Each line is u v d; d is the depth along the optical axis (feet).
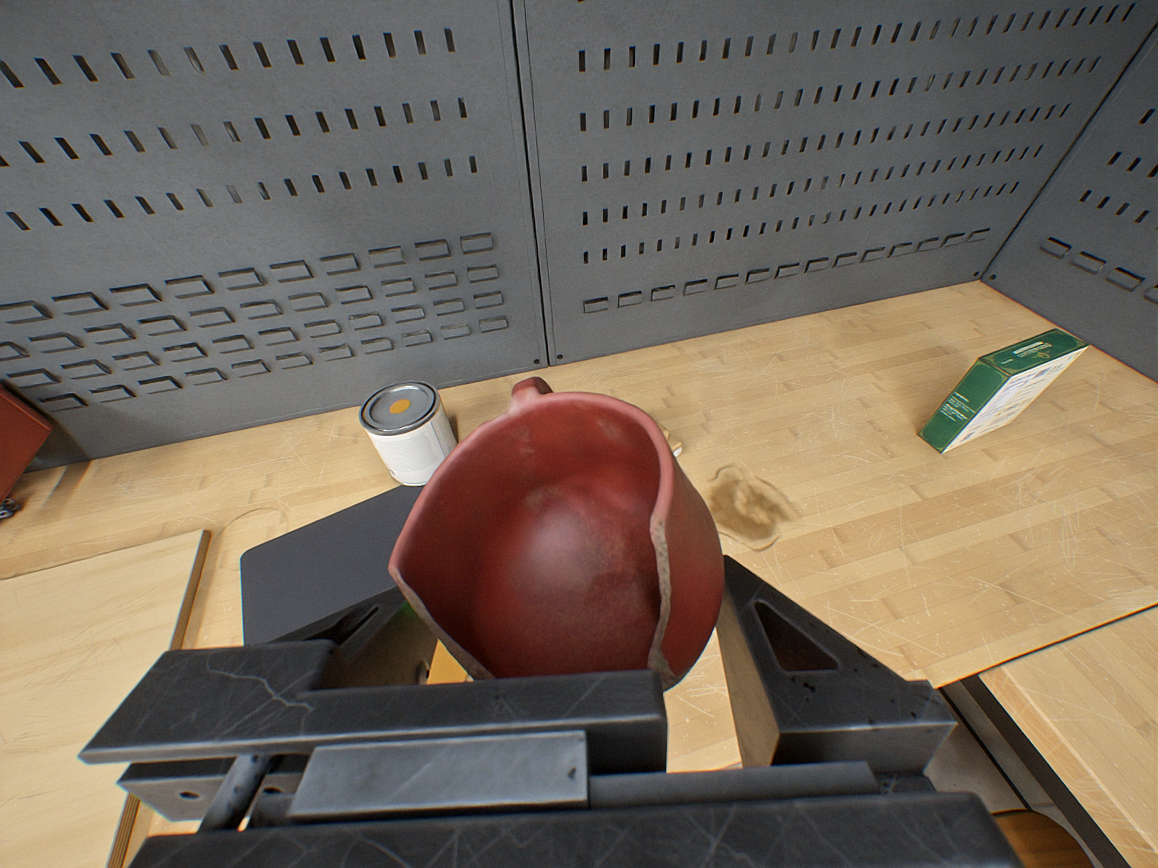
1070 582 1.481
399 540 0.359
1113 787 1.129
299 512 1.753
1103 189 2.121
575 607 0.462
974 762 3.631
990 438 1.903
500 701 0.217
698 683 1.313
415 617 0.364
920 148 1.976
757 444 1.918
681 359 2.316
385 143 1.437
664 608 0.294
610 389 2.178
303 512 1.753
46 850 1.071
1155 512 1.645
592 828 0.173
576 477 0.492
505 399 2.152
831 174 1.949
